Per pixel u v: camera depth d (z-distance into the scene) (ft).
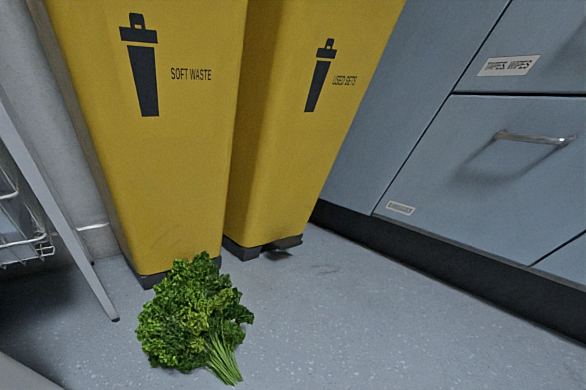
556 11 1.101
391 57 1.626
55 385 1.059
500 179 1.447
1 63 1.176
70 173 1.650
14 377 0.787
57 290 1.884
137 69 0.900
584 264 1.321
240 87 1.375
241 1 0.896
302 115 1.359
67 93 1.051
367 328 1.620
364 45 1.223
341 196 2.329
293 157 1.561
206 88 1.047
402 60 1.588
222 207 1.606
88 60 0.830
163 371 1.355
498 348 1.505
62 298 1.814
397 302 1.824
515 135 1.291
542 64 1.182
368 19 1.140
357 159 2.070
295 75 1.183
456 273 1.951
